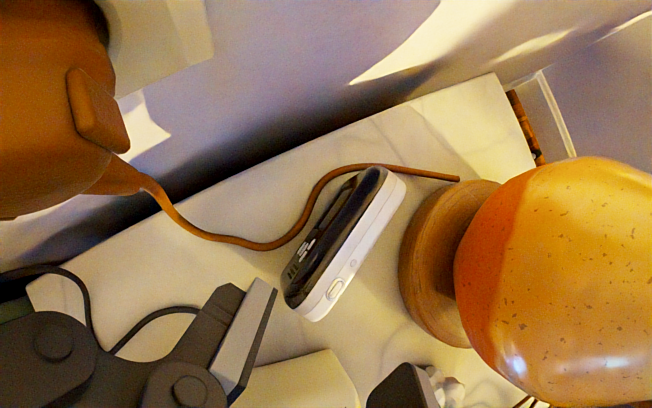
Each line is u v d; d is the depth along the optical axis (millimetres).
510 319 103
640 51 514
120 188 69
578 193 94
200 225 185
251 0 79
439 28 167
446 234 190
